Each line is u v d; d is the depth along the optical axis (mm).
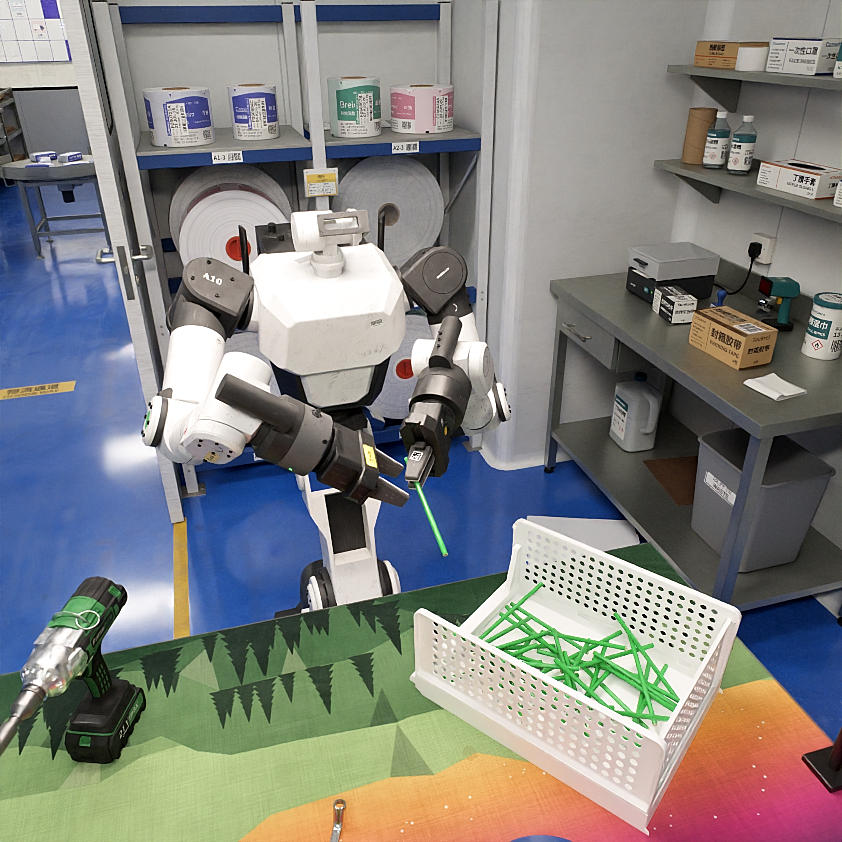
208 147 2503
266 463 3276
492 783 1081
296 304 1264
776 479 2378
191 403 1142
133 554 2727
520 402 3096
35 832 1022
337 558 1595
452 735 1154
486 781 1084
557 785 1077
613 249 2879
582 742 1035
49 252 6293
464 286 1412
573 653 1285
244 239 1345
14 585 2583
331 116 2675
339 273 1306
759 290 2315
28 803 1060
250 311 1298
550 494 3043
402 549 2738
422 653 1191
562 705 1028
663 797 1059
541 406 3137
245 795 1068
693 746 1132
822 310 2084
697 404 3019
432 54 3060
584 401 3189
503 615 1328
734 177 2370
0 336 4626
